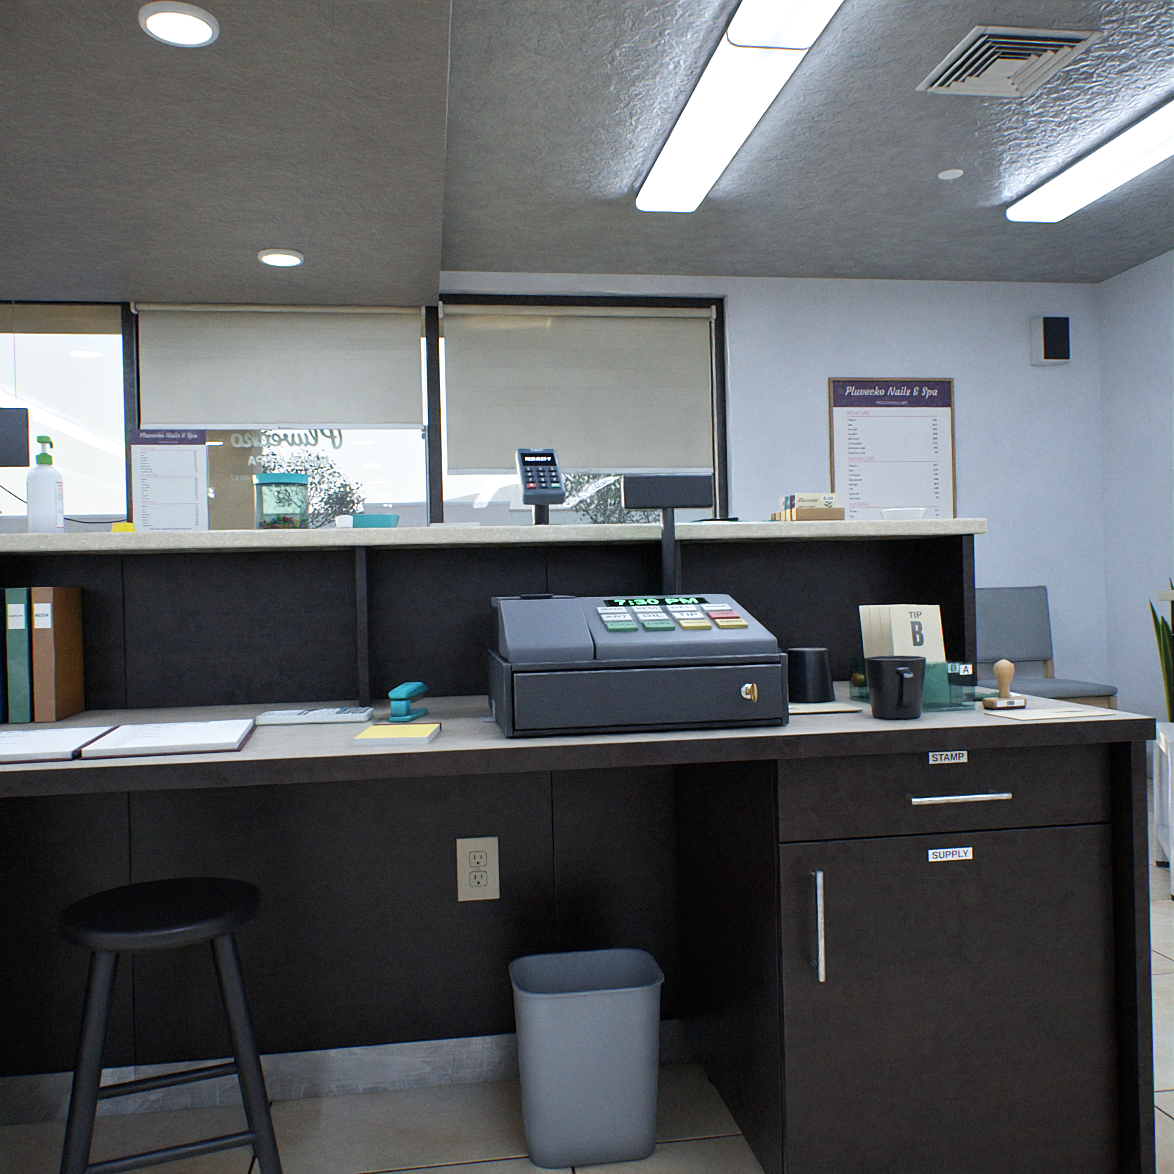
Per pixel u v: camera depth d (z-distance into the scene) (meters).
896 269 5.014
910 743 1.497
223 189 3.397
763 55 2.828
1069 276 5.203
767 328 5.088
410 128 2.982
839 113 3.323
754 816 1.644
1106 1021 1.608
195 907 1.630
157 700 2.028
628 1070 1.798
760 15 2.628
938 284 5.216
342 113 2.878
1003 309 5.266
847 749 1.483
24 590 1.824
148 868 2.025
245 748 1.462
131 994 2.021
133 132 2.964
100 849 2.013
